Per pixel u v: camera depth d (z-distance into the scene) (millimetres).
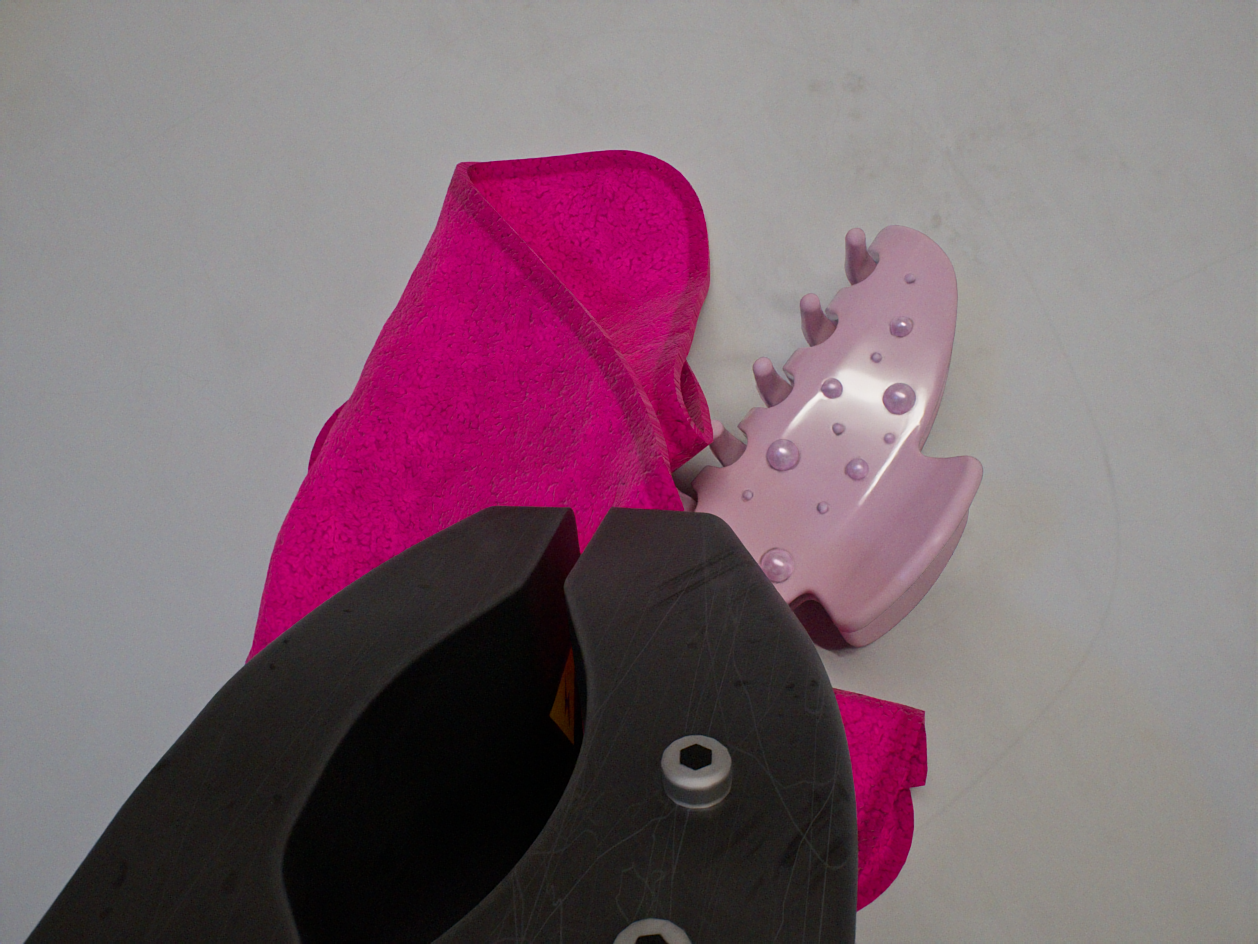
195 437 233
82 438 236
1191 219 215
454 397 198
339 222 235
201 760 95
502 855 132
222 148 241
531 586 125
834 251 222
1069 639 207
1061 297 215
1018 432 213
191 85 244
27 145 247
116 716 226
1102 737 204
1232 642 203
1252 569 205
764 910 77
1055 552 209
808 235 223
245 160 240
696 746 88
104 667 228
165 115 244
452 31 238
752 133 227
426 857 116
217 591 227
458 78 237
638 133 230
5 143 248
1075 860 201
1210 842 199
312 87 241
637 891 79
